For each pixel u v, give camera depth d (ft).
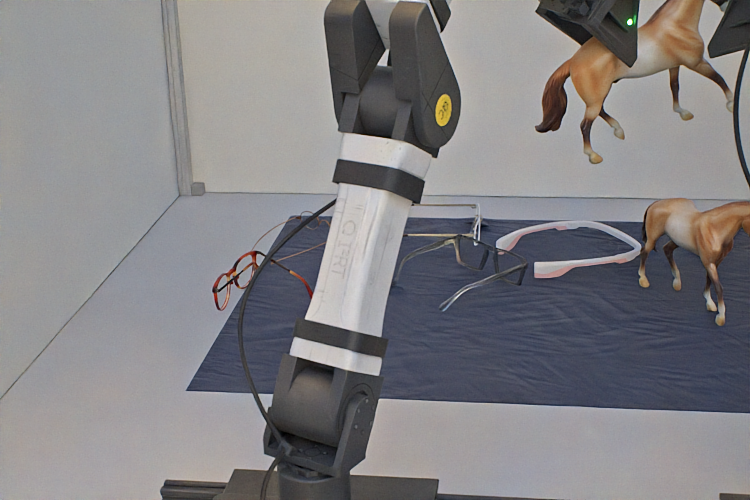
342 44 3.420
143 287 5.639
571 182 6.533
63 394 4.692
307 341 3.483
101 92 5.624
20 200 4.803
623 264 5.671
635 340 4.932
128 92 5.980
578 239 5.981
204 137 6.752
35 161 4.931
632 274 5.557
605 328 5.045
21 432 4.431
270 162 6.749
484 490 3.966
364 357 3.458
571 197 6.897
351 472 4.097
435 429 4.340
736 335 4.940
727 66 6.177
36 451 4.302
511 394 4.552
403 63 3.338
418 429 4.345
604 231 5.962
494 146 6.521
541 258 5.777
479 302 5.335
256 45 6.506
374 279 3.477
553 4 4.080
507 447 4.208
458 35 6.322
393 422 4.397
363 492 3.817
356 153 3.481
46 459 4.249
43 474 4.159
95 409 4.571
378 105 3.459
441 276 5.620
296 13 6.407
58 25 5.117
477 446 4.222
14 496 4.038
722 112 6.270
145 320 5.298
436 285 5.526
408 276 5.635
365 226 3.444
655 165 6.429
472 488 3.979
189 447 4.288
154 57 6.350
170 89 6.605
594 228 6.006
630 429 4.289
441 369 4.760
